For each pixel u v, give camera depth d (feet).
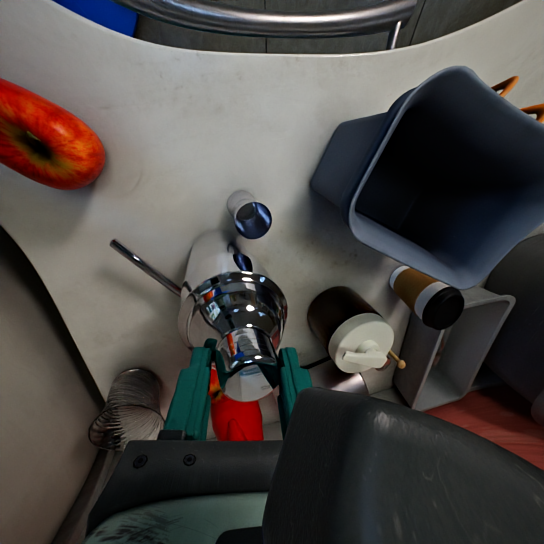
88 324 1.147
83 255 1.016
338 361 1.209
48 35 0.779
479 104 0.687
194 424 0.415
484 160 0.843
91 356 1.221
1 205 0.893
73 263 1.018
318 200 1.175
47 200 0.905
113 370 1.288
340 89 0.992
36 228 0.935
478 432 1.732
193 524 0.270
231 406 1.448
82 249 1.005
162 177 0.973
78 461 1.299
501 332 1.690
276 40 3.240
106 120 0.849
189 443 0.347
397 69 1.015
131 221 1.012
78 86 0.810
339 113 1.032
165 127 0.902
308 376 0.532
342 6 3.319
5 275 1.029
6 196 0.885
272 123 0.989
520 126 0.743
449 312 1.220
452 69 0.623
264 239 1.190
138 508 0.285
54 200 0.910
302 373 0.538
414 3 1.114
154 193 0.990
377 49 3.589
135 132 0.884
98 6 2.840
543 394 1.536
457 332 1.795
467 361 1.754
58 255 0.990
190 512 0.276
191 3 0.932
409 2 1.108
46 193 0.896
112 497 0.292
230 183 1.047
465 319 1.722
